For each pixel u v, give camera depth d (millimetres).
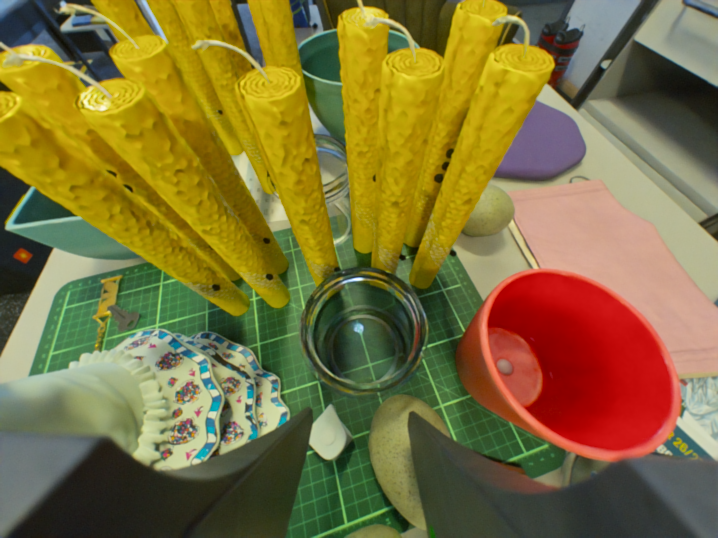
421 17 1130
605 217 301
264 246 232
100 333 251
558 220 300
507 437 202
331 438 178
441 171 196
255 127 99
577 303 178
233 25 237
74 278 285
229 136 359
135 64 105
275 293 233
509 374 217
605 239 285
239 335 247
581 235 289
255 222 204
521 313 213
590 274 264
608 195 317
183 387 168
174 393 163
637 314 153
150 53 106
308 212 139
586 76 1621
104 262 295
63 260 297
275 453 77
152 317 258
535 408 199
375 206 165
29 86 106
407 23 1139
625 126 616
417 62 97
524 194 321
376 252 210
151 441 148
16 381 116
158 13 243
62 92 113
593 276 263
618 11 1403
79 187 108
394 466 151
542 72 92
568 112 421
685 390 215
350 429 207
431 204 230
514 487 51
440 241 190
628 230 289
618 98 675
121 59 104
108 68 2109
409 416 124
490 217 256
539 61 95
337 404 216
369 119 152
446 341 240
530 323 216
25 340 252
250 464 63
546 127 372
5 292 1084
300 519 181
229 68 218
